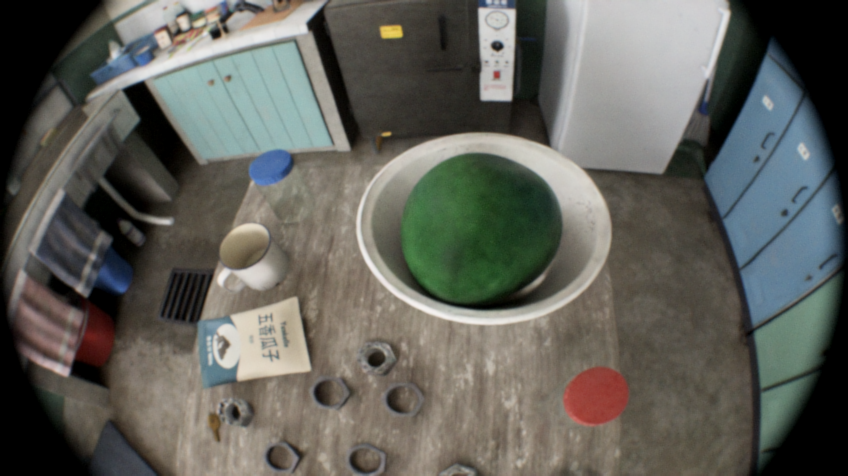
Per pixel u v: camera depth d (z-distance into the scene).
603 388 0.324
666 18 0.825
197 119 1.575
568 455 0.410
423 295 0.455
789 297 0.814
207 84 1.378
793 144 0.747
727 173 1.233
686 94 1.094
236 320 0.533
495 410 0.460
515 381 0.480
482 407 0.465
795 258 0.794
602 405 0.314
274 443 0.438
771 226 0.943
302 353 0.511
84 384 1.033
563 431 0.431
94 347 1.189
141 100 1.738
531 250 0.416
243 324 0.527
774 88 0.768
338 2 1.070
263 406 0.483
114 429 1.037
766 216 0.973
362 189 0.692
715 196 1.354
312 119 1.606
